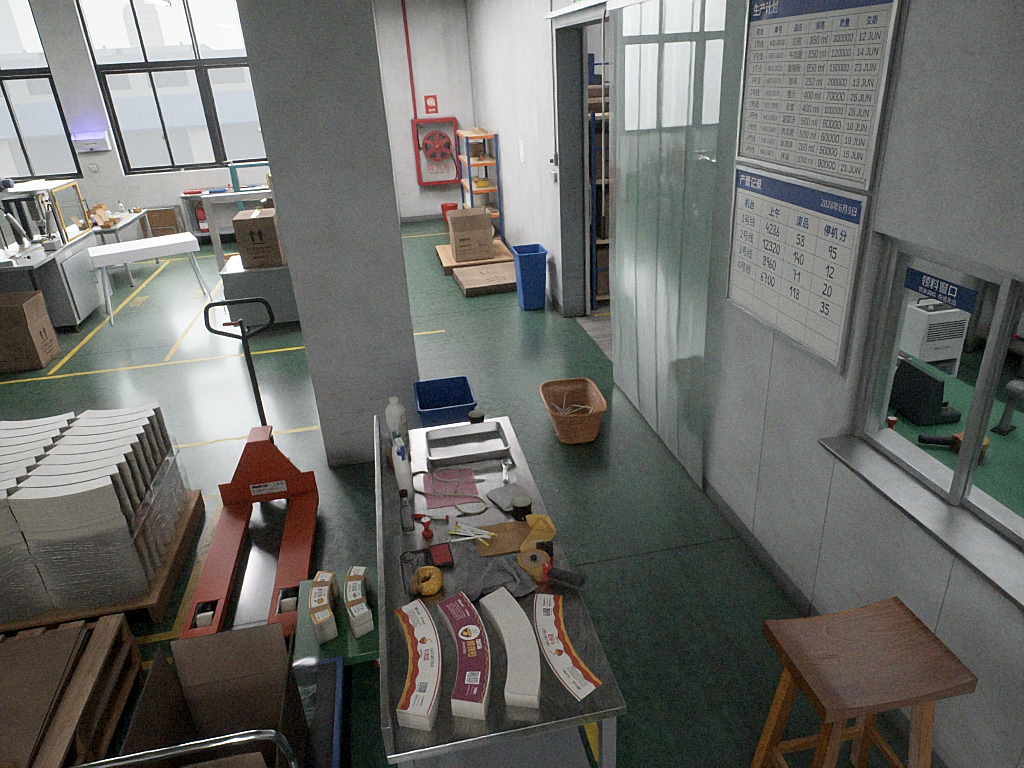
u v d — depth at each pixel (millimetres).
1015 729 2033
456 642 1951
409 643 1956
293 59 3539
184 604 3410
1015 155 1790
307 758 2390
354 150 3771
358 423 4432
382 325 4200
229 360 6357
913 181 2144
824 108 2507
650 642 3030
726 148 3264
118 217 8935
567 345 6245
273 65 3533
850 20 2314
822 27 2459
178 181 10722
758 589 3292
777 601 3213
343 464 4529
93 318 7744
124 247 7467
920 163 2107
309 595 3038
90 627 2804
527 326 6752
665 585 3351
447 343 6452
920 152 2101
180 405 5525
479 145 9879
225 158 10838
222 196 6654
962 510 2223
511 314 7102
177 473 3941
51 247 7022
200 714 2387
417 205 11574
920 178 2115
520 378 5646
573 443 4626
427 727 1756
